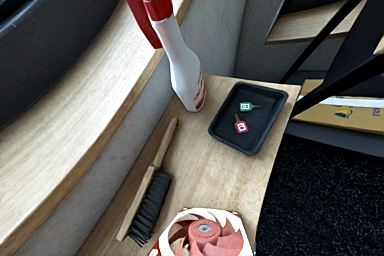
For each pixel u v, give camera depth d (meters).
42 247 0.212
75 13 0.268
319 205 0.776
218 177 0.231
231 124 0.256
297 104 0.427
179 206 0.234
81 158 0.178
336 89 0.325
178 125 0.301
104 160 0.228
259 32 0.722
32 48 0.243
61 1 0.255
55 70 0.266
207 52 0.448
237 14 0.593
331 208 0.764
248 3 0.643
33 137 0.223
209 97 0.303
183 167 0.259
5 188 0.192
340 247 0.722
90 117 0.206
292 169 0.859
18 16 0.232
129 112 0.235
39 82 0.257
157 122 0.326
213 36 0.446
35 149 0.210
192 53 0.201
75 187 0.206
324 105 0.652
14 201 0.179
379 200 0.745
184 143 0.278
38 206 0.167
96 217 0.270
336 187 0.785
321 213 0.766
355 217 0.740
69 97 0.243
